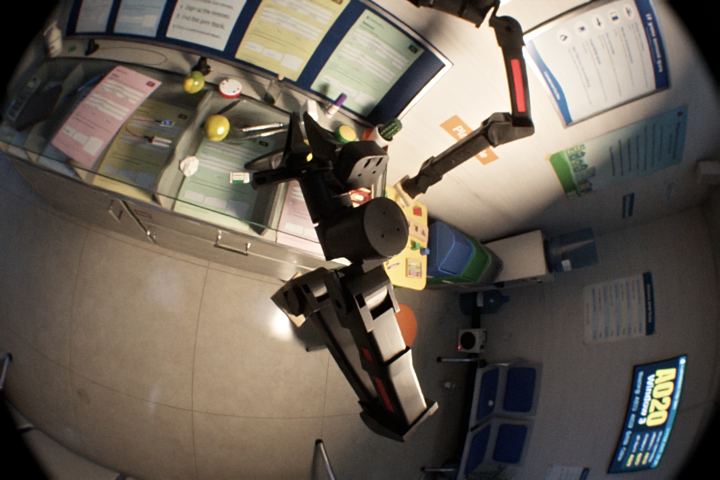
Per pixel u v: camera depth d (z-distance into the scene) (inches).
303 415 48.13
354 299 10.74
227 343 43.19
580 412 43.74
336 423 52.06
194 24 14.24
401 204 50.72
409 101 27.28
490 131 18.68
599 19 8.06
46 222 19.19
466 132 33.61
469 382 84.33
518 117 16.67
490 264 59.99
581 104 20.88
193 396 35.65
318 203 10.95
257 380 44.72
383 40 20.33
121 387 26.12
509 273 62.46
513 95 15.38
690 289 20.83
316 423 49.25
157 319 35.48
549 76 19.45
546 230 60.34
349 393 56.30
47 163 8.31
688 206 22.52
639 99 13.38
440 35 19.40
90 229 28.24
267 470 38.54
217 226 21.60
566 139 28.36
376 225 9.09
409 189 29.98
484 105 27.85
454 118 31.42
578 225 53.37
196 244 30.00
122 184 15.61
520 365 67.99
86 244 27.27
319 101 26.49
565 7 9.71
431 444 68.14
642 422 20.94
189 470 28.10
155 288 36.54
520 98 15.26
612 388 37.70
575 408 45.97
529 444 53.01
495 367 70.83
